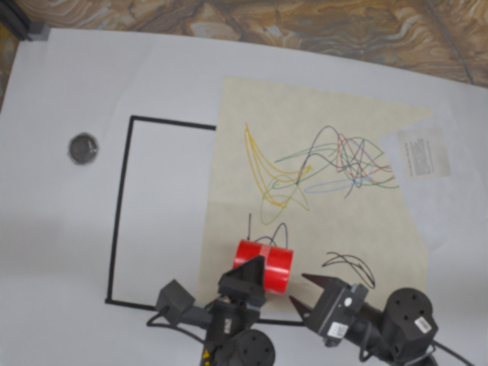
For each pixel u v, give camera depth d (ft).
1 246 2.463
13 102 2.610
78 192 2.555
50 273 2.465
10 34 2.528
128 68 2.698
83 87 2.658
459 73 2.715
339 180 2.679
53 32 2.704
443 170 2.739
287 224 2.615
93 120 2.630
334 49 2.706
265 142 2.682
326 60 2.799
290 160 2.676
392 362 1.480
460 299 2.618
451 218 2.695
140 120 2.650
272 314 2.528
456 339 2.575
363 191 2.679
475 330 2.592
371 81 2.800
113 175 2.587
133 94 2.673
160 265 2.527
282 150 2.682
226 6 2.316
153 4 2.347
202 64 2.734
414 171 2.720
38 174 2.552
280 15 2.355
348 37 2.507
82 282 2.474
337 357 2.511
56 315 2.428
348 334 1.682
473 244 2.681
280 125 2.705
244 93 2.721
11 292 2.424
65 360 2.387
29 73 2.648
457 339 2.575
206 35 2.723
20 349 2.371
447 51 2.439
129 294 2.486
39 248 2.483
